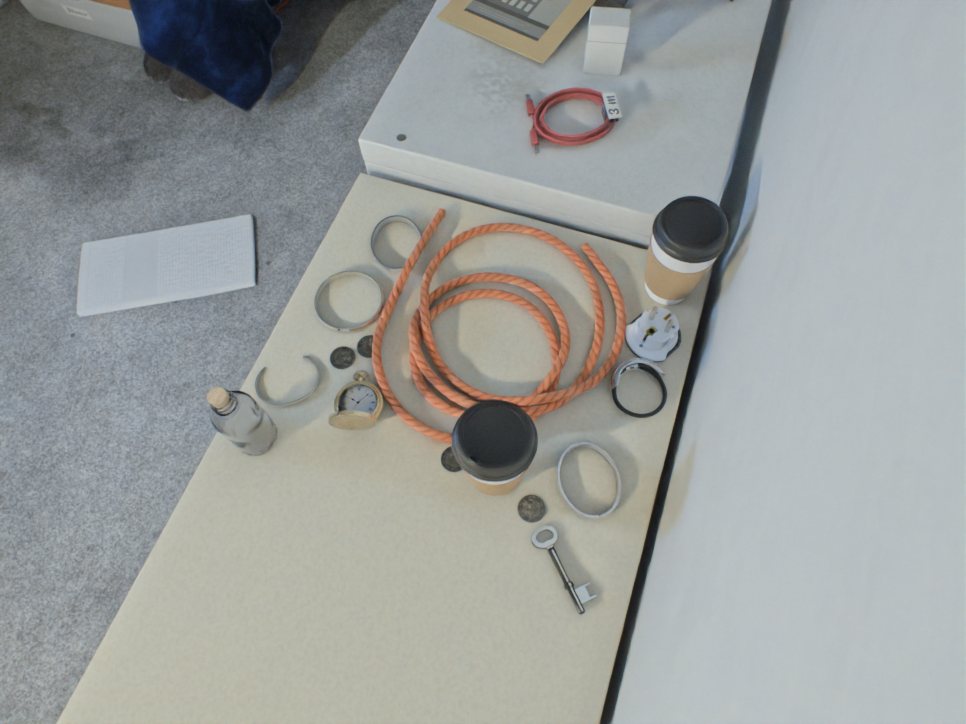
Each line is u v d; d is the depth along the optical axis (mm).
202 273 1556
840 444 242
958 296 191
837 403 257
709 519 404
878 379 227
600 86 739
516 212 732
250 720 515
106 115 1797
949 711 141
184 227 1614
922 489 178
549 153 700
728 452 409
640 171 686
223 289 1540
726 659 293
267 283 1552
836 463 240
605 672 523
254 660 533
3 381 1461
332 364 643
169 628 545
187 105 1805
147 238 1603
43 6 1887
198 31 1505
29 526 1322
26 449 1391
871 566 192
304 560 566
